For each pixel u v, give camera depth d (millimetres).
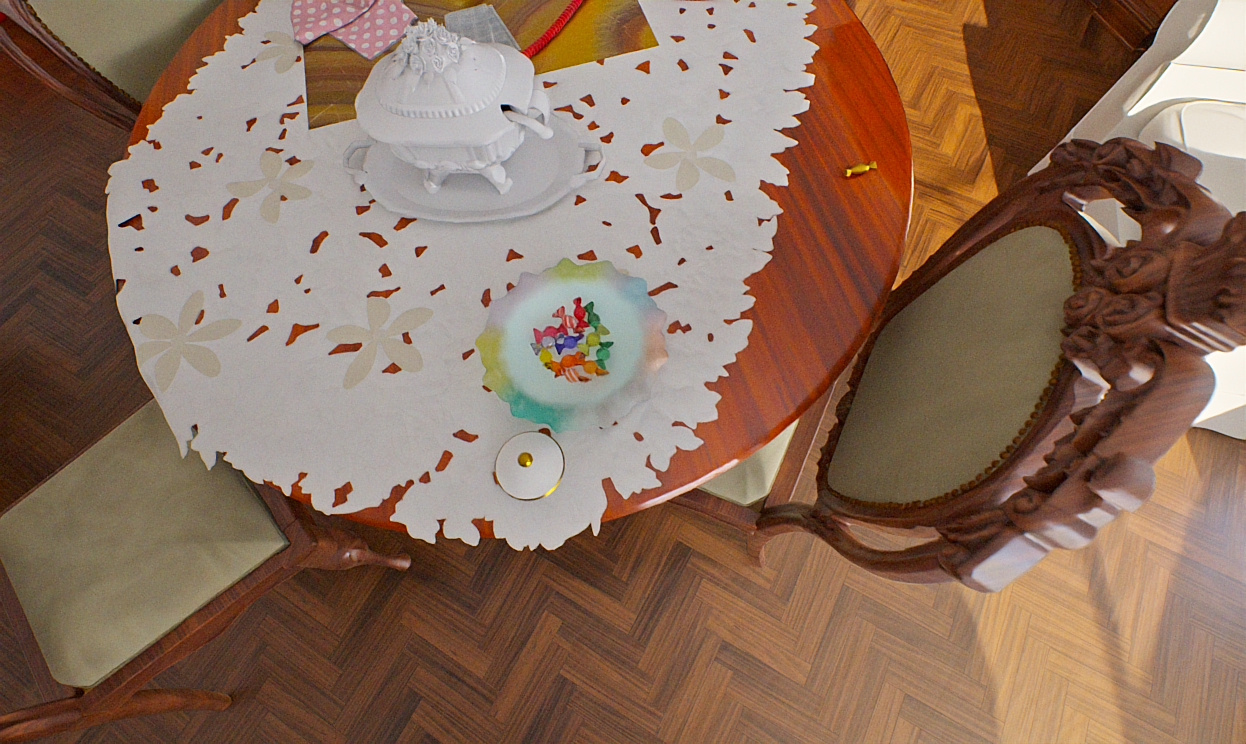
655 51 942
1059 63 1954
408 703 1253
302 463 677
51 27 964
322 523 1426
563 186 811
